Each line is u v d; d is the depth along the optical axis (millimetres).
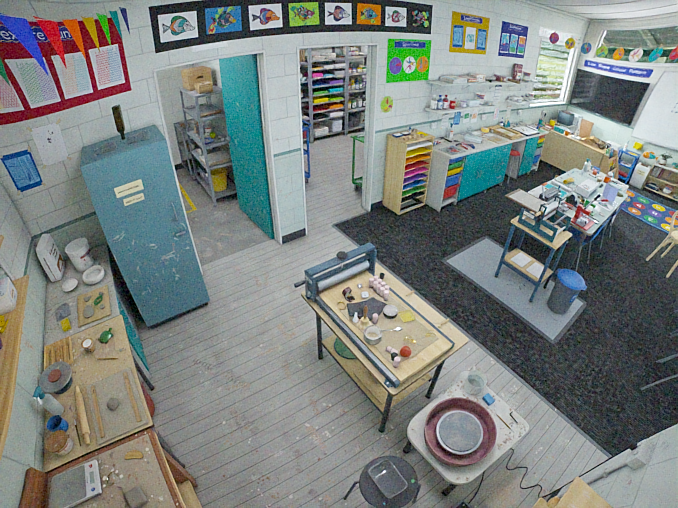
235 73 3161
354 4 2828
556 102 6184
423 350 1882
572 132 5587
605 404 2226
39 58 995
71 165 2227
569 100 6374
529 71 4973
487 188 5055
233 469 2013
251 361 2715
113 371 1739
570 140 5335
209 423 2271
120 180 2097
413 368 1791
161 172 2251
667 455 1000
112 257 2831
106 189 2064
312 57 5591
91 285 2301
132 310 3112
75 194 2357
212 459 2057
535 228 2879
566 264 3652
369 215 4425
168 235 2533
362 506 1837
